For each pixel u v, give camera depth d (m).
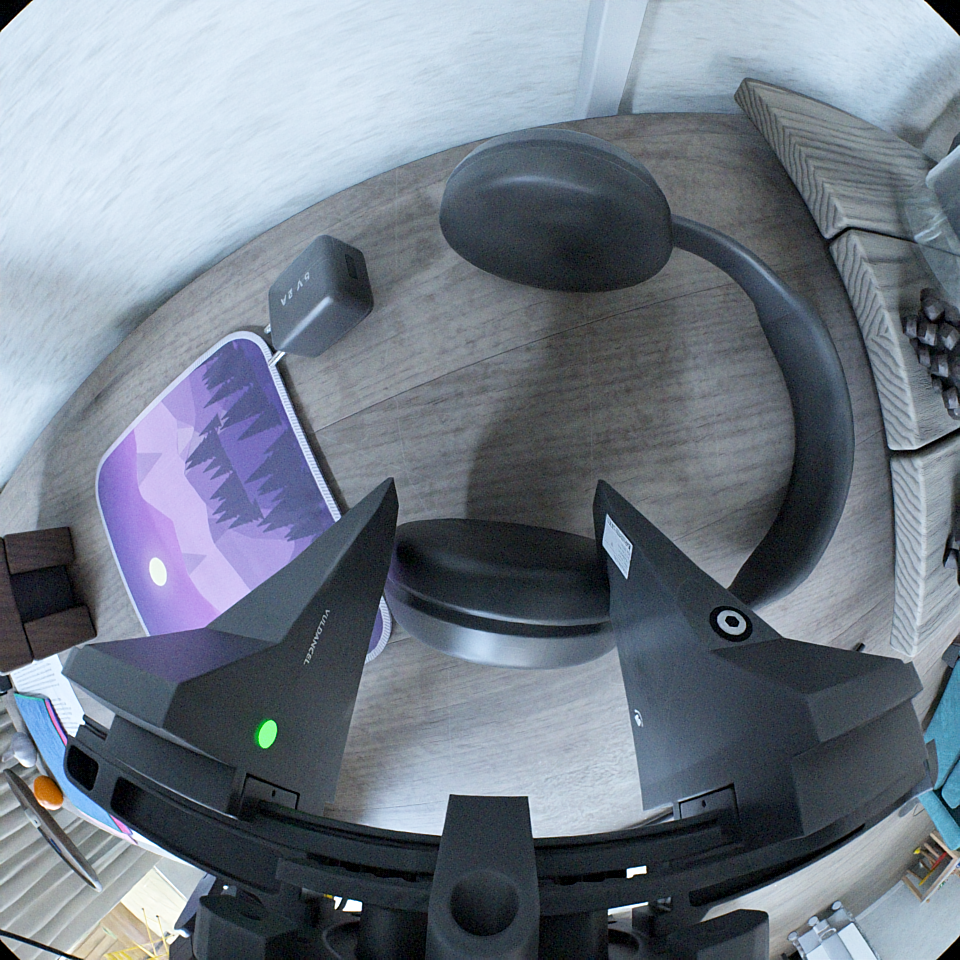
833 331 0.142
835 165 0.094
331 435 0.162
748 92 0.102
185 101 0.078
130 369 0.171
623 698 0.157
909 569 0.109
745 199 0.143
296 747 0.056
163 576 0.169
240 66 0.076
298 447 0.160
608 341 0.153
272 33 0.067
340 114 0.131
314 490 0.160
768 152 0.139
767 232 0.143
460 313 0.157
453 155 0.154
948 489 0.096
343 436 0.162
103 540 0.177
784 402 0.147
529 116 0.169
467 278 0.156
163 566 0.169
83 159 0.066
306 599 0.062
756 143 0.139
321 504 0.160
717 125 0.141
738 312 0.147
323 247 0.121
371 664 0.165
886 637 0.144
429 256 0.157
